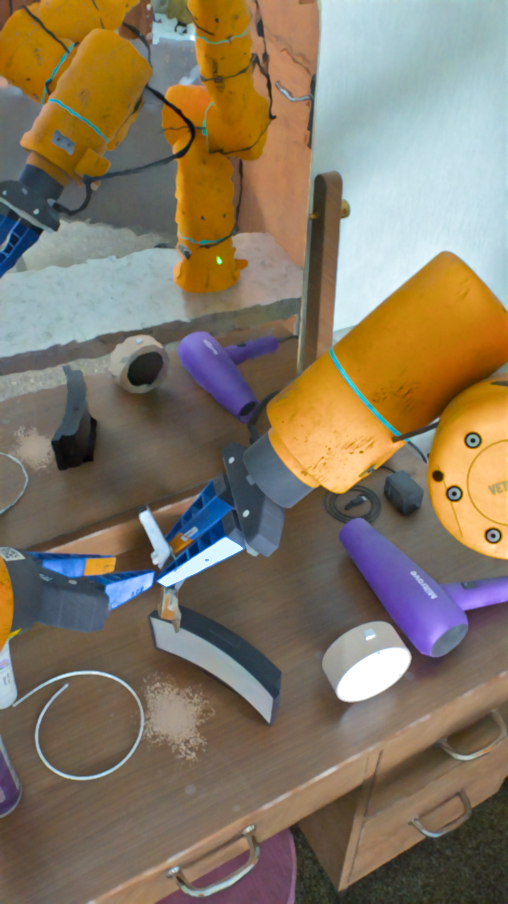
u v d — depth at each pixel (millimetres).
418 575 1006
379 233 1079
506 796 1589
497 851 1506
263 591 1080
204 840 828
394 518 1187
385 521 1182
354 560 1077
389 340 574
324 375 600
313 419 596
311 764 892
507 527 455
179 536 703
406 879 1468
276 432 611
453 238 1158
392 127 983
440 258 575
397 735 923
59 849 819
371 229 1068
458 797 1277
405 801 1143
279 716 938
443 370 567
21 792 863
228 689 965
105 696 956
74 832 832
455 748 1110
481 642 1019
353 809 1072
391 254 1114
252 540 617
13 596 506
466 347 559
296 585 1089
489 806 1573
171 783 874
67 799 859
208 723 930
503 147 1098
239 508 646
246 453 652
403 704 950
